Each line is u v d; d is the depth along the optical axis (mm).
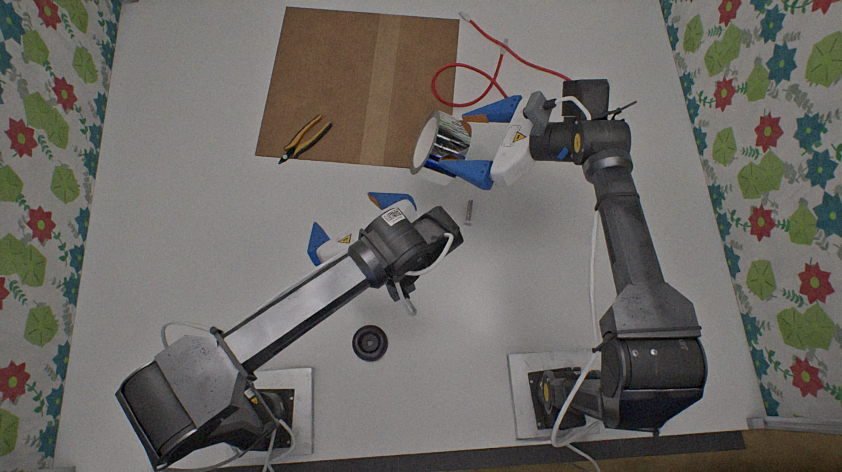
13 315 797
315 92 1088
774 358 866
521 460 871
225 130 1062
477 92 1095
